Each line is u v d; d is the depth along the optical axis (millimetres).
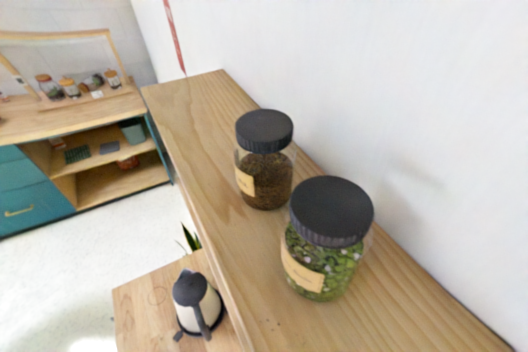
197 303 901
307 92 429
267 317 306
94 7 2201
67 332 1944
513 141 218
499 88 214
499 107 217
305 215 239
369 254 353
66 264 2285
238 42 605
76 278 2196
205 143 528
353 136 368
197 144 527
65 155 2414
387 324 298
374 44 291
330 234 225
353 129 363
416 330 294
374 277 332
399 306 309
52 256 2344
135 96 2299
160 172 2822
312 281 271
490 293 281
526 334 276
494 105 219
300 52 411
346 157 397
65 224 2564
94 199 2602
